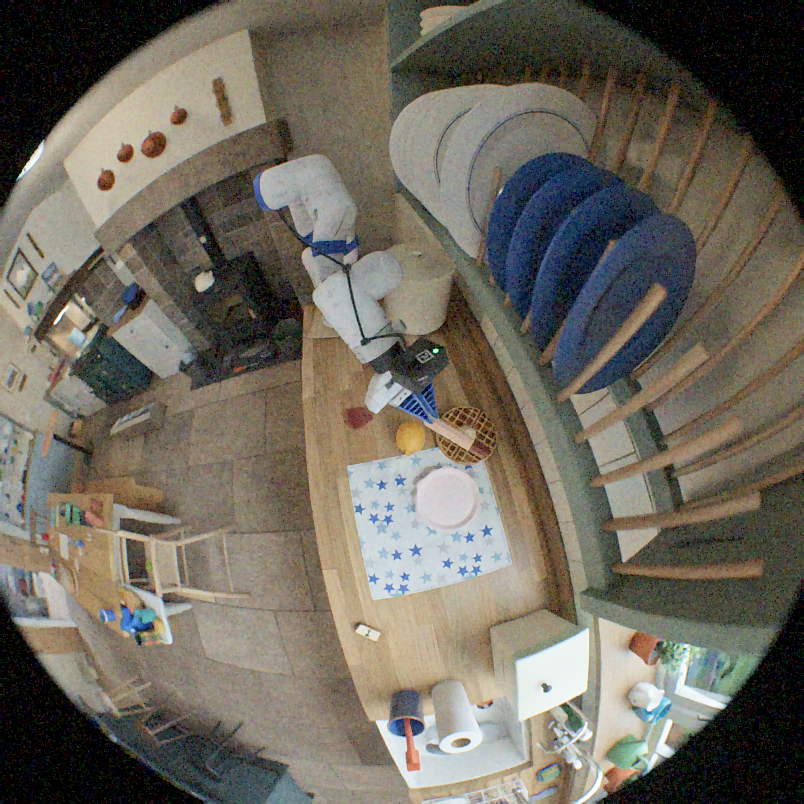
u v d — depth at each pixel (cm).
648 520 10.1
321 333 86.2
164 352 169.2
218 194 110.8
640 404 11.0
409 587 51.4
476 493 60.6
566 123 10.5
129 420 151.9
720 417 12.0
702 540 8.2
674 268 10.2
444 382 76.6
